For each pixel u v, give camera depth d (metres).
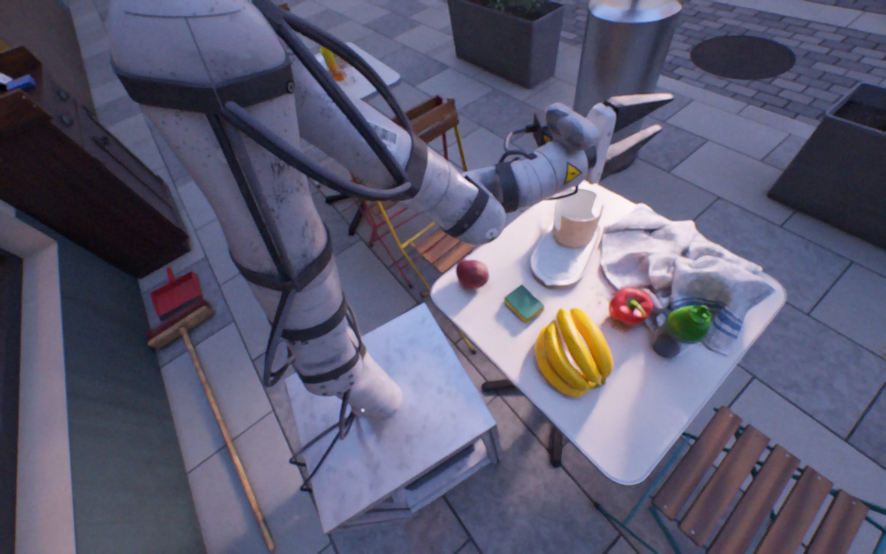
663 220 0.864
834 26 2.605
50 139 1.512
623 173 2.049
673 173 1.995
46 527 0.964
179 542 1.197
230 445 1.439
